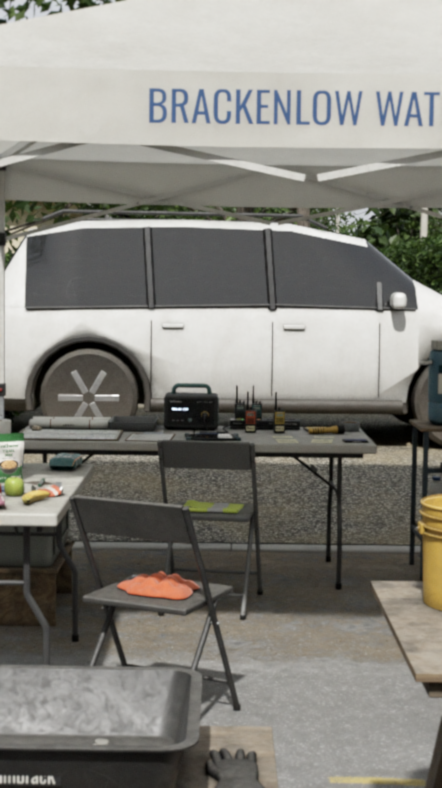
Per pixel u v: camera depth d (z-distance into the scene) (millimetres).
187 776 2758
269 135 3971
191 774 2769
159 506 4157
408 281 9639
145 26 4597
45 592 5647
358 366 9509
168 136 3974
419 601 2939
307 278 9529
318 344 9492
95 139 3967
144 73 3957
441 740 3050
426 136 3956
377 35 4621
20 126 3957
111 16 4651
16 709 2989
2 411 7084
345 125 3962
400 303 9309
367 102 3958
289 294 9506
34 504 4499
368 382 9526
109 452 6369
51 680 2998
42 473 5230
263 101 3964
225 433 6668
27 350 9430
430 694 2421
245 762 2767
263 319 9471
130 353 9432
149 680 2999
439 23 4698
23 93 3956
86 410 9479
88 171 7023
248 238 9555
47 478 5099
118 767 2522
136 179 7023
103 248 9507
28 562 4497
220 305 9454
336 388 9523
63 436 6417
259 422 6903
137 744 2932
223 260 9523
